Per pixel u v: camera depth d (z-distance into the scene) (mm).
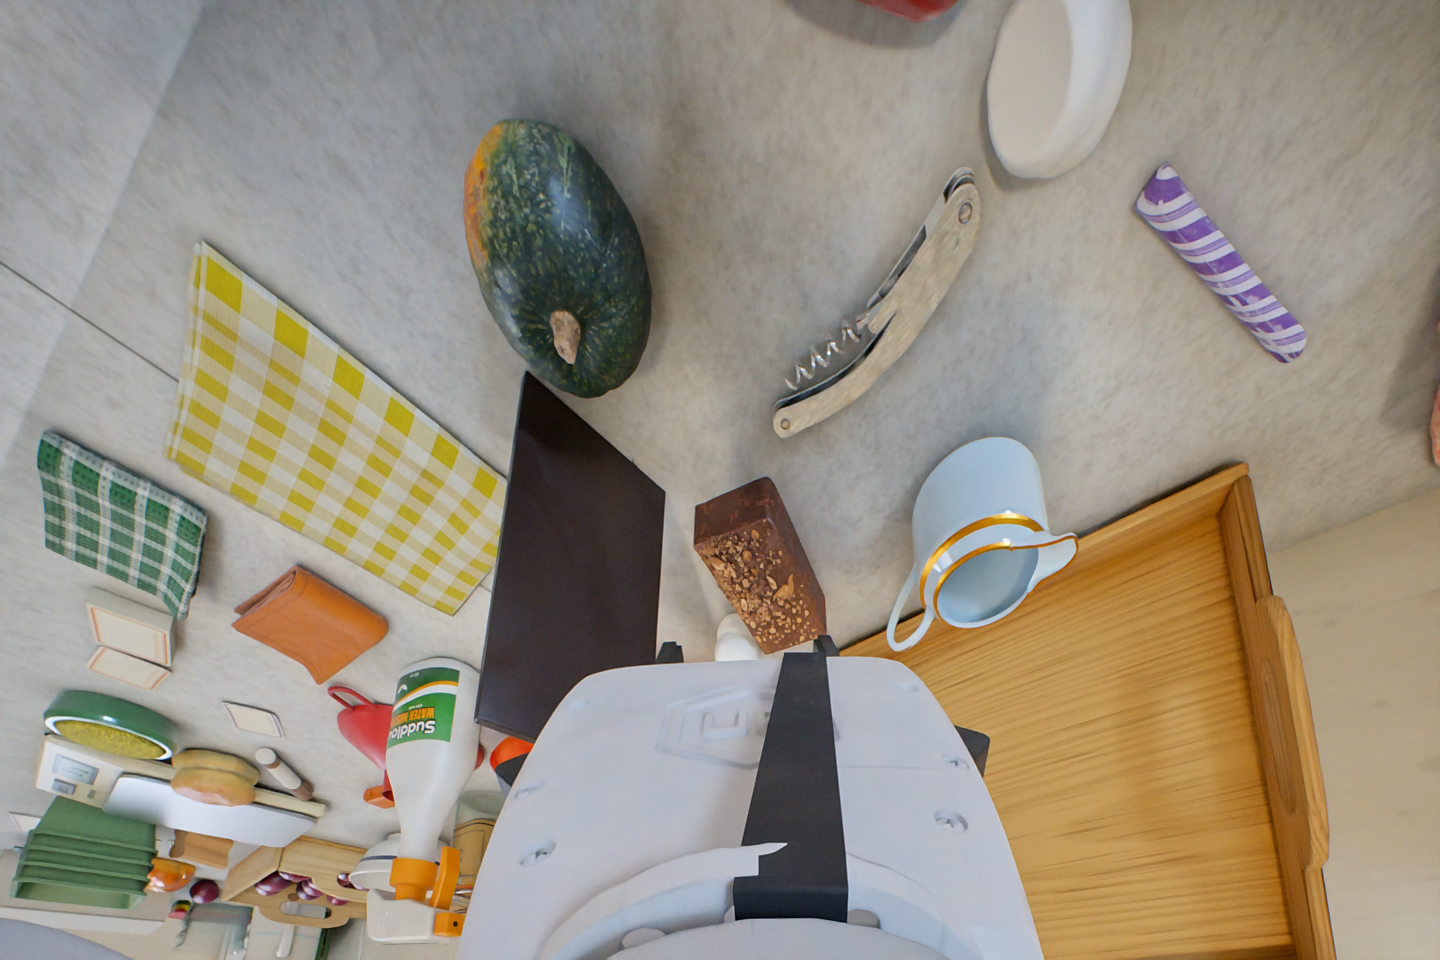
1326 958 303
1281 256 237
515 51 180
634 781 88
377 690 504
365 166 202
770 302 245
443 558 362
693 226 221
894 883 58
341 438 288
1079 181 214
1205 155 208
